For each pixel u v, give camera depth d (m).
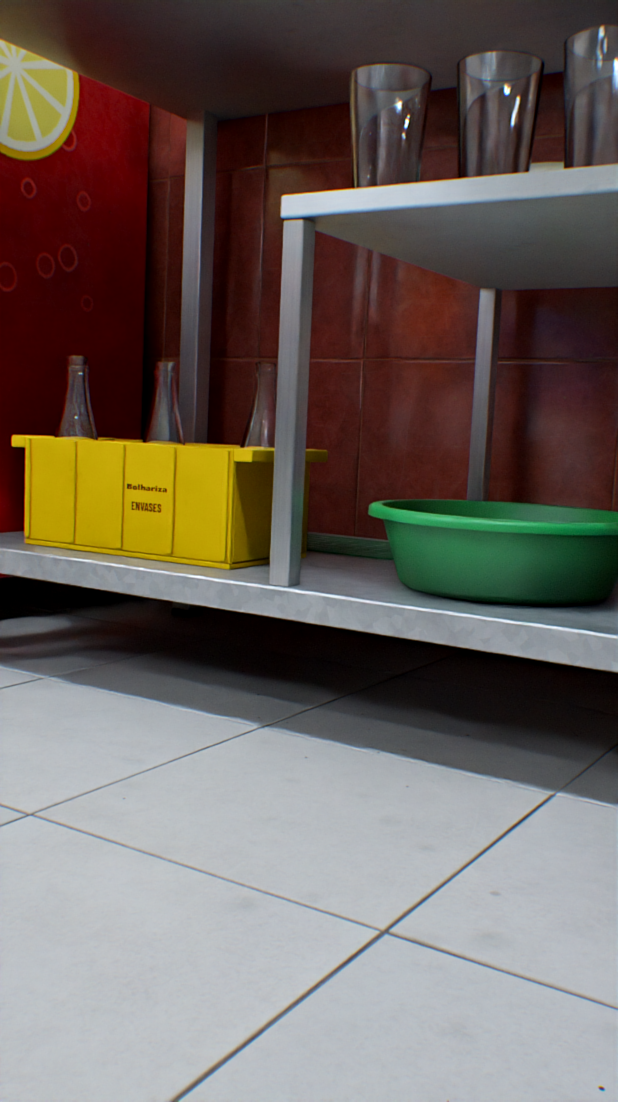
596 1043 0.561
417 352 1.579
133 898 0.706
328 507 1.684
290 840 0.818
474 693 1.313
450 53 1.350
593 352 1.438
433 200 0.933
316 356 1.673
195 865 0.763
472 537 0.983
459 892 0.738
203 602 1.109
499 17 1.227
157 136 1.808
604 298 1.424
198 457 1.171
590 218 0.956
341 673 1.389
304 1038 0.553
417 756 1.047
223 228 1.750
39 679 1.289
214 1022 0.564
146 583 1.149
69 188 1.613
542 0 1.174
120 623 1.664
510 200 0.899
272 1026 0.563
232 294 1.751
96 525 1.255
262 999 0.589
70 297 1.638
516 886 0.752
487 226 1.014
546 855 0.811
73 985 0.594
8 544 1.305
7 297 1.533
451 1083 0.521
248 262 1.729
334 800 0.910
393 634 0.990
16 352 1.557
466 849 0.816
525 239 1.071
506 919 0.700
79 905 0.692
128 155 1.713
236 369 1.758
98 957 0.627
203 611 1.802
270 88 1.522
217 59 1.411
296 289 1.022
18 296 1.550
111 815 0.852
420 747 1.077
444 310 1.550
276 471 1.052
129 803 0.881
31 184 1.549
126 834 0.815
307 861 0.779
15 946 0.635
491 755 1.061
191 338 1.689
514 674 1.429
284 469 1.047
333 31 1.294
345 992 0.601
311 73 1.450
